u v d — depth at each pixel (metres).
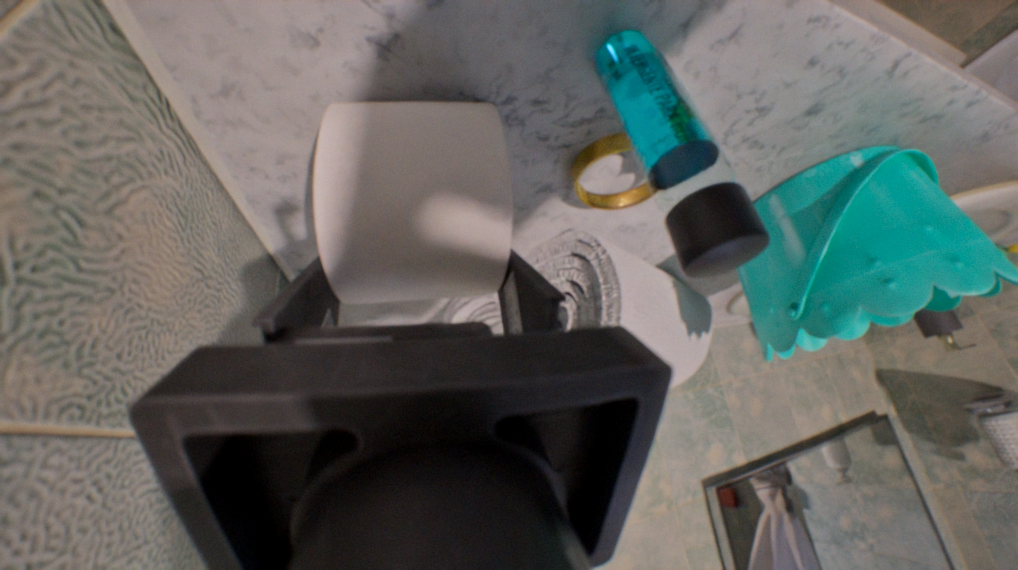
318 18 0.106
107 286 0.093
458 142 0.118
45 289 0.073
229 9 0.097
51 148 0.074
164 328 0.119
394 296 0.140
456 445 0.060
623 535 0.517
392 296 0.139
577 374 0.061
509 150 0.185
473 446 0.061
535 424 0.080
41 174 0.071
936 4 0.643
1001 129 0.207
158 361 0.115
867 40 0.135
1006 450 0.522
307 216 0.205
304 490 0.056
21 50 0.065
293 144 0.154
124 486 0.092
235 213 0.183
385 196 0.110
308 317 0.096
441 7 0.111
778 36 0.132
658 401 0.069
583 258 0.284
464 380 0.058
